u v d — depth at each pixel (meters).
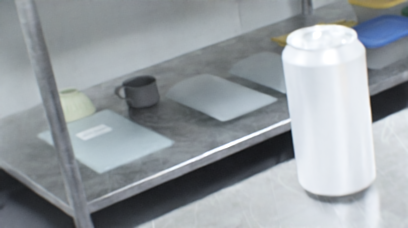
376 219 0.795
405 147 0.907
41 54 1.923
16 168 2.322
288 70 0.791
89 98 2.679
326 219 0.805
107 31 2.781
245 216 0.826
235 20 3.037
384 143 0.920
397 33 2.600
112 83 2.764
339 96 0.782
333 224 0.796
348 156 0.810
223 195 0.865
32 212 2.632
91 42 2.762
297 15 3.117
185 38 2.948
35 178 2.259
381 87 2.538
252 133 2.338
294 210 0.825
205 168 2.745
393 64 2.631
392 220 0.790
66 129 2.015
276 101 2.498
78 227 2.123
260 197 0.853
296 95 0.795
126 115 2.536
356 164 0.816
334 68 0.770
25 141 2.463
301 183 0.847
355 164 0.816
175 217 0.839
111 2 2.758
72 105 2.543
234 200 0.854
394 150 0.904
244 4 3.035
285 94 2.533
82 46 2.749
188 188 2.647
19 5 1.873
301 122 0.806
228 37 3.042
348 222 0.796
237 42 2.951
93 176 2.231
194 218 0.834
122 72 2.855
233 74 2.711
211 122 2.428
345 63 0.771
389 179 0.854
